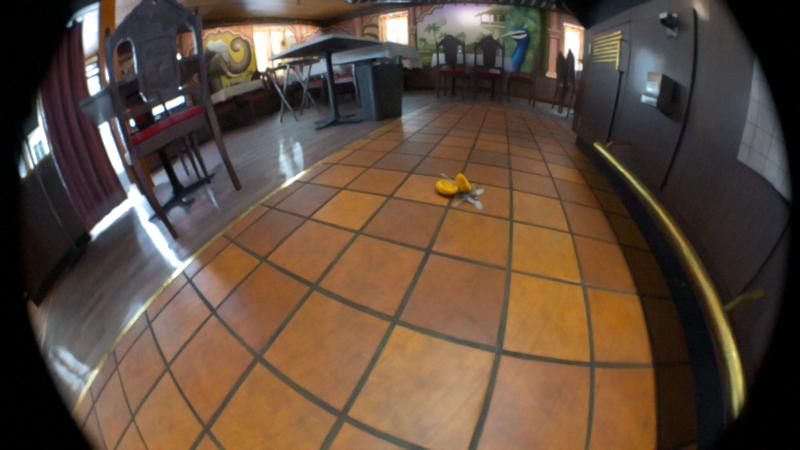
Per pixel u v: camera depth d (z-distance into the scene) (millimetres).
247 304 410
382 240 581
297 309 412
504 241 549
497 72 2751
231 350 313
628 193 621
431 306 415
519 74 3728
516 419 220
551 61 3241
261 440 186
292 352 332
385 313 406
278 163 1137
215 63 2464
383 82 1607
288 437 202
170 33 318
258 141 1742
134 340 242
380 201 733
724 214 127
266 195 827
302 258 532
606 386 212
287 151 1312
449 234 585
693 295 208
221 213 739
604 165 850
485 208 674
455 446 202
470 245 546
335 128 1706
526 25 2996
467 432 218
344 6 3449
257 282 464
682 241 209
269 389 266
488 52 2406
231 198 840
